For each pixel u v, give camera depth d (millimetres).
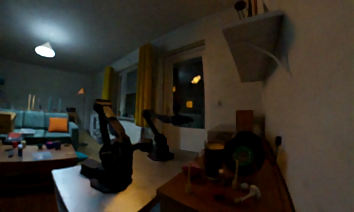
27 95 3011
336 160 63
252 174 323
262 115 1020
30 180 695
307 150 160
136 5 1453
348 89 56
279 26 271
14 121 1320
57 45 2272
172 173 569
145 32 2115
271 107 620
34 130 1557
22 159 657
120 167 307
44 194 708
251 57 530
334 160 68
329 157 81
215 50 1492
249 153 359
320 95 126
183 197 290
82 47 2524
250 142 366
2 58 2256
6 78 2401
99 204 294
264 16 260
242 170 361
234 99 1260
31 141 1325
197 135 1735
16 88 2700
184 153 883
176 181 386
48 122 1954
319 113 129
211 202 253
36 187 748
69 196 291
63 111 3743
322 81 117
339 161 57
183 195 300
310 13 107
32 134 1367
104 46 2573
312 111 156
